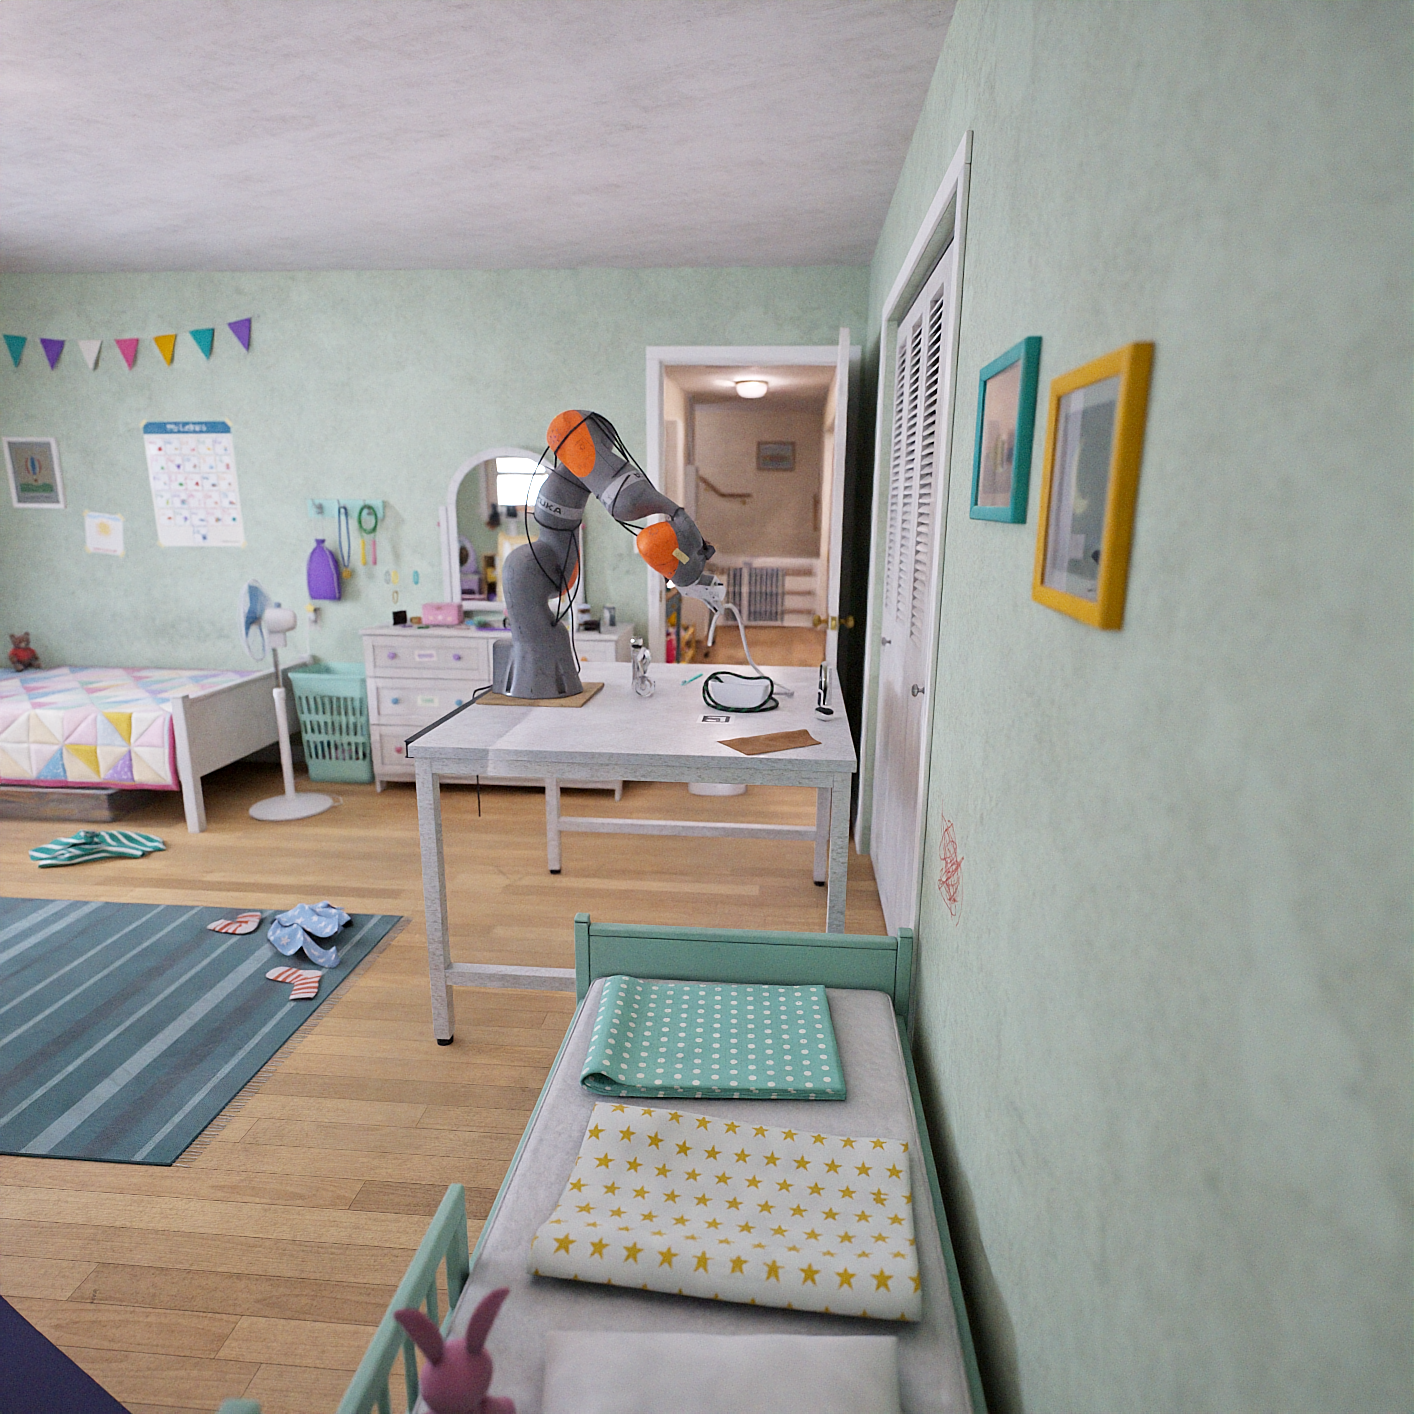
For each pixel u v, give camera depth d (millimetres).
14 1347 1519
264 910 3121
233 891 3279
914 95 2358
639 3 1933
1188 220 741
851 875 3476
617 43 2104
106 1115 2087
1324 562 539
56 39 2113
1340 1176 507
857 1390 1046
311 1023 2461
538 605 2583
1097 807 917
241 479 4531
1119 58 915
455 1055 2333
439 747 2166
